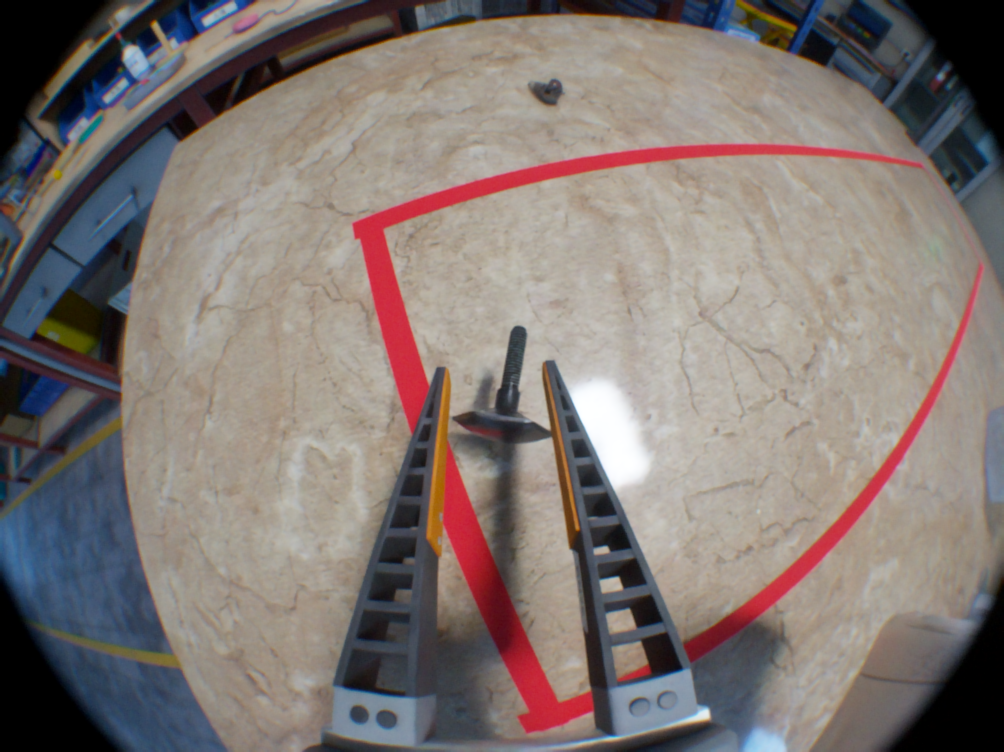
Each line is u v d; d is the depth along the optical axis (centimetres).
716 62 32.6
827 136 29.1
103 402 88.8
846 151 28.6
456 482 17.3
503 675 14.2
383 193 22.9
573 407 11.8
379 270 20.9
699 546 16.1
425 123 25.5
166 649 60.7
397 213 22.3
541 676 14.1
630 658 14.3
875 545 14.7
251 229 22.6
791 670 12.6
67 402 69.0
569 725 12.9
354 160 24.3
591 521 8.4
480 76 28.0
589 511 9.9
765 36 107.0
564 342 19.5
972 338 20.1
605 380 18.8
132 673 51.4
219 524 16.2
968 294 22.7
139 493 16.3
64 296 56.8
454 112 25.9
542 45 30.8
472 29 32.9
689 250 21.4
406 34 160.6
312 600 15.2
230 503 16.6
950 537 13.0
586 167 23.6
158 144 31.6
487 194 22.6
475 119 25.5
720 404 18.4
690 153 24.7
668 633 5.8
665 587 15.5
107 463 81.1
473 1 134.6
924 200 28.8
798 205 23.6
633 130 25.3
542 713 13.3
